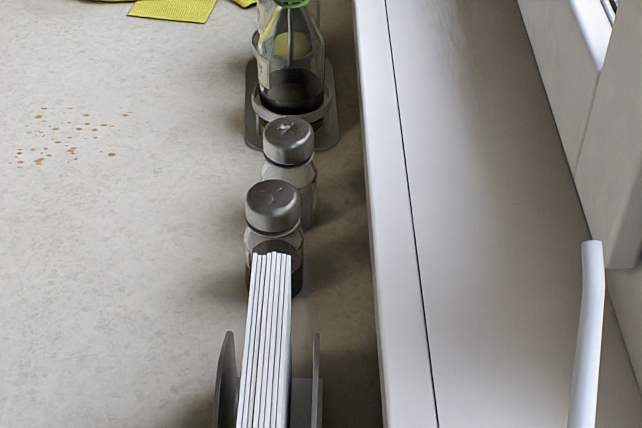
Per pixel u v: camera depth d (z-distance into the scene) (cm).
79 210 76.1
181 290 70.0
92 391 63.4
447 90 67.1
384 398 48.8
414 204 58.5
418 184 59.9
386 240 56.2
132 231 74.5
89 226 74.8
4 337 66.7
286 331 51.7
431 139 63.1
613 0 53.3
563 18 54.7
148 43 93.5
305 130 69.7
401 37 72.0
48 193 77.5
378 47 70.9
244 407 47.8
